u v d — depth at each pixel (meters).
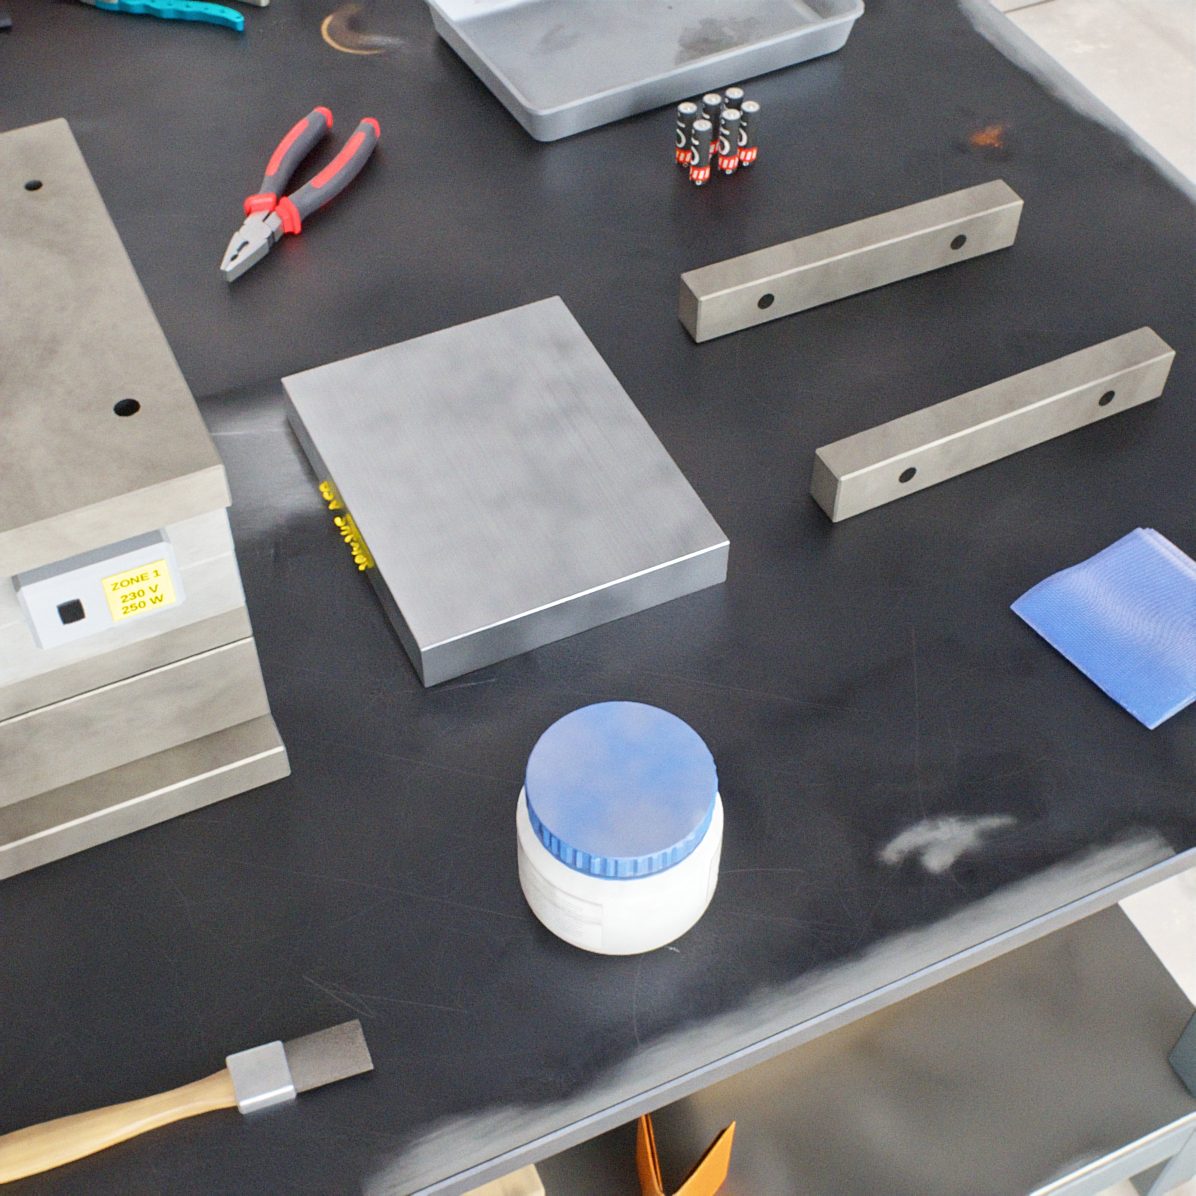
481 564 1.025
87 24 1.458
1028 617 1.042
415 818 0.955
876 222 1.227
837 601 1.055
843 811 0.959
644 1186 1.479
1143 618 1.039
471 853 0.941
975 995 1.637
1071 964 1.658
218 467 0.786
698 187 1.316
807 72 1.416
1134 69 3.012
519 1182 1.443
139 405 0.814
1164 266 1.261
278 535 1.087
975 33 1.455
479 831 0.950
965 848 0.944
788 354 1.197
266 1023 0.876
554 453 1.084
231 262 1.233
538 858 0.869
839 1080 1.582
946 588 1.063
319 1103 0.849
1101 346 1.145
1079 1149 1.540
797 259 1.200
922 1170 1.528
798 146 1.351
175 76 1.408
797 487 1.116
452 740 0.988
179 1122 0.842
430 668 1.000
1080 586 1.051
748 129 1.307
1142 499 1.111
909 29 1.458
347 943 0.905
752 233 1.281
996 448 1.122
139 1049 0.866
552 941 0.907
